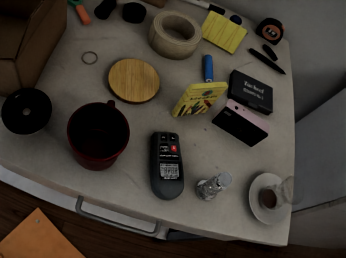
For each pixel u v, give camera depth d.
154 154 0.441
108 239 1.187
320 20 0.653
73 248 1.105
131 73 0.501
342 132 0.743
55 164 0.403
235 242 1.364
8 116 0.357
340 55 0.734
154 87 0.503
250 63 0.637
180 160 0.443
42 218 1.116
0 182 1.120
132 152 0.453
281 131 0.577
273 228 0.471
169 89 0.528
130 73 0.500
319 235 1.086
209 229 0.435
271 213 0.475
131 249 1.199
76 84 0.472
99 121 0.427
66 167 0.407
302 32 0.717
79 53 0.501
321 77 0.850
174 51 0.537
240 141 0.529
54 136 0.421
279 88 0.635
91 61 0.502
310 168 0.854
